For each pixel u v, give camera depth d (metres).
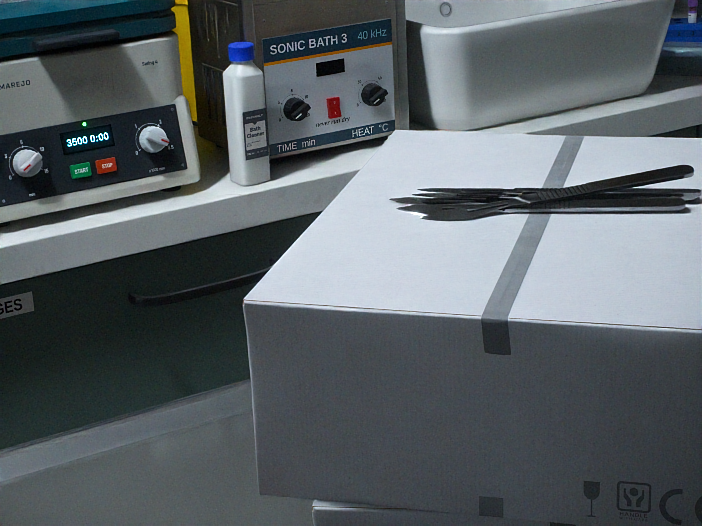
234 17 1.834
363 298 0.678
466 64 1.953
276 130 1.872
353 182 0.848
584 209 0.778
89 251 1.703
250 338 0.687
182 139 1.781
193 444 0.992
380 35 1.915
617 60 2.096
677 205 0.771
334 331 0.674
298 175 1.853
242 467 0.958
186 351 1.831
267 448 0.705
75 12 1.679
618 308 0.655
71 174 1.710
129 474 0.956
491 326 0.652
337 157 1.922
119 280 1.755
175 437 1.003
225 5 1.849
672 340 0.633
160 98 1.763
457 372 0.665
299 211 1.838
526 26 1.978
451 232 0.760
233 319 1.854
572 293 0.674
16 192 1.681
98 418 1.791
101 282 1.744
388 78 1.939
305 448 0.699
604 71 2.092
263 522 0.891
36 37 1.664
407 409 0.678
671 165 0.853
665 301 0.660
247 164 1.807
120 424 1.004
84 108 1.716
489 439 0.672
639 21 2.084
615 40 2.076
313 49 1.868
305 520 0.891
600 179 0.835
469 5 2.295
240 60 1.772
